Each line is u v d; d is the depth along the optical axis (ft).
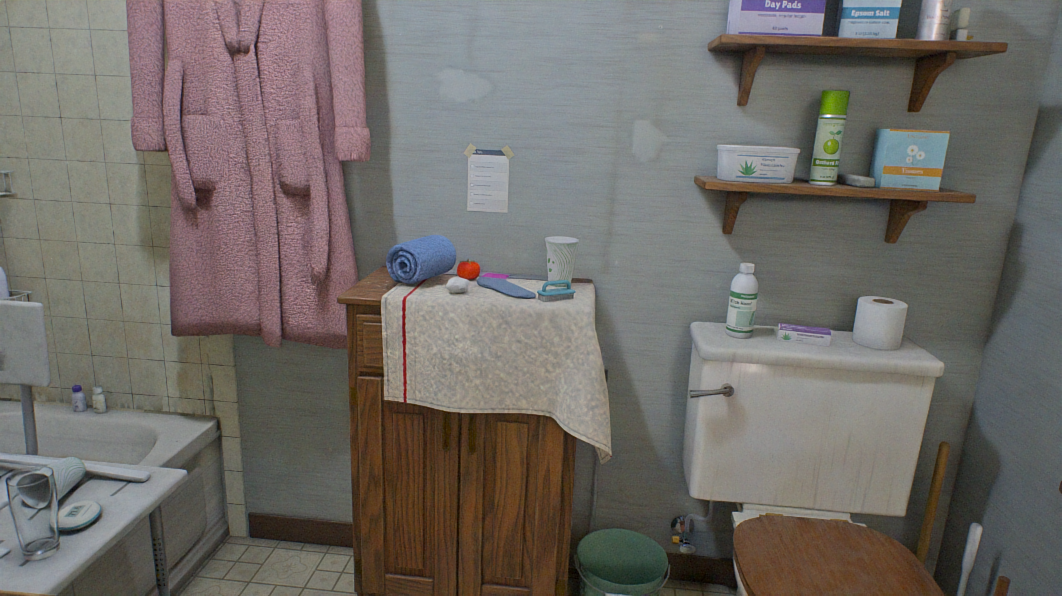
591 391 4.587
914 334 5.494
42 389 6.425
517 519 5.097
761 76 5.126
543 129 5.386
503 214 5.588
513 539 5.144
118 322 6.167
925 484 5.803
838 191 4.742
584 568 5.346
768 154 4.835
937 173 4.700
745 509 5.226
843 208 5.305
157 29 5.048
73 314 6.193
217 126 5.145
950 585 5.731
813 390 4.920
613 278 5.629
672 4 5.064
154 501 4.406
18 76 5.685
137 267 6.012
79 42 5.561
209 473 6.276
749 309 5.054
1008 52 4.918
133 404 6.367
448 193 5.591
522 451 4.952
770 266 5.474
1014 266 5.150
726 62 5.126
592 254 5.597
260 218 5.303
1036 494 4.739
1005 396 5.156
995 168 5.122
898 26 4.948
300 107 5.015
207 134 5.165
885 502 5.089
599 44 5.185
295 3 4.930
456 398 4.740
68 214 5.951
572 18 5.158
